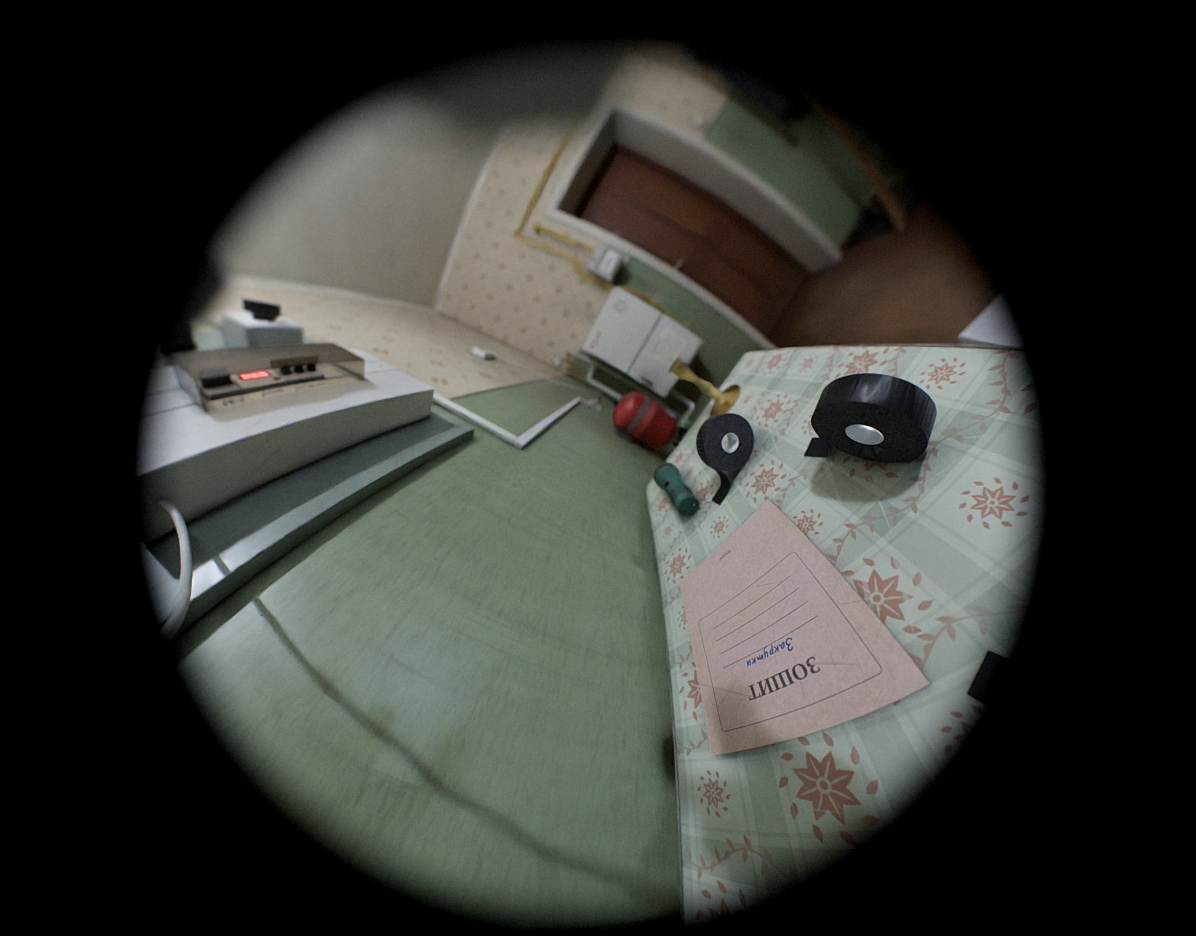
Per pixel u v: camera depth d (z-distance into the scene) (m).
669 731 0.193
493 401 0.661
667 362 1.377
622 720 0.188
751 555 0.219
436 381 0.580
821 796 0.062
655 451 1.181
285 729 0.068
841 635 0.107
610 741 0.167
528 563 0.298
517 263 1.390
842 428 0.135
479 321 1.633
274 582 0.120
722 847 0.075
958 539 0.068
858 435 0.133
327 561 0.162
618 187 1.239
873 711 0.069
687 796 0.120
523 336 1.669
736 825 0.081
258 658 0.083
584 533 0.405
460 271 1.434
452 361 0.779
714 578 0.252
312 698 0.090
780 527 0.201
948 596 0.064
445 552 0.247
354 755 0.082
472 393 0.632
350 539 0.191
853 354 0.181
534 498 0.411
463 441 0.432
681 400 1.633
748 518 0.254
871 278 0.737
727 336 1.466
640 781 0.144
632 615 0.311
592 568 0.349
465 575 0.240
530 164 1.003
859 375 0.107
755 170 0.844
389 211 0.779
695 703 0.179
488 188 1.099
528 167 1.015
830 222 0.892
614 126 0.890
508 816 0.095
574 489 0.502
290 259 0.534
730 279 1.484
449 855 0.063
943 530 0.077
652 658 0.266
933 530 0.083
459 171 0.910
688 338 1.284
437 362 0.699
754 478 0.275
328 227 0.587
